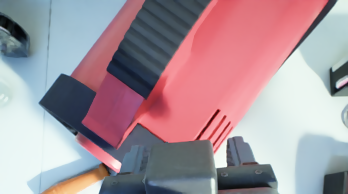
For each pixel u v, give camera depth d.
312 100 0.525
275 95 0.526
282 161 0.521
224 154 0.523
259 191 0.154
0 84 0.487
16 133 0.528
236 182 0.164
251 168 0.173
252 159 0.193
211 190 0.138
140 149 0.227
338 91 0.502
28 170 0.525
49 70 0.532
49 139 0.527
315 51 0.528
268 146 0.523
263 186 0.161
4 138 0.528
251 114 0.525
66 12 0.535
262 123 0.524
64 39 0.534
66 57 0.532
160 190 0.140
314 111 0.524
